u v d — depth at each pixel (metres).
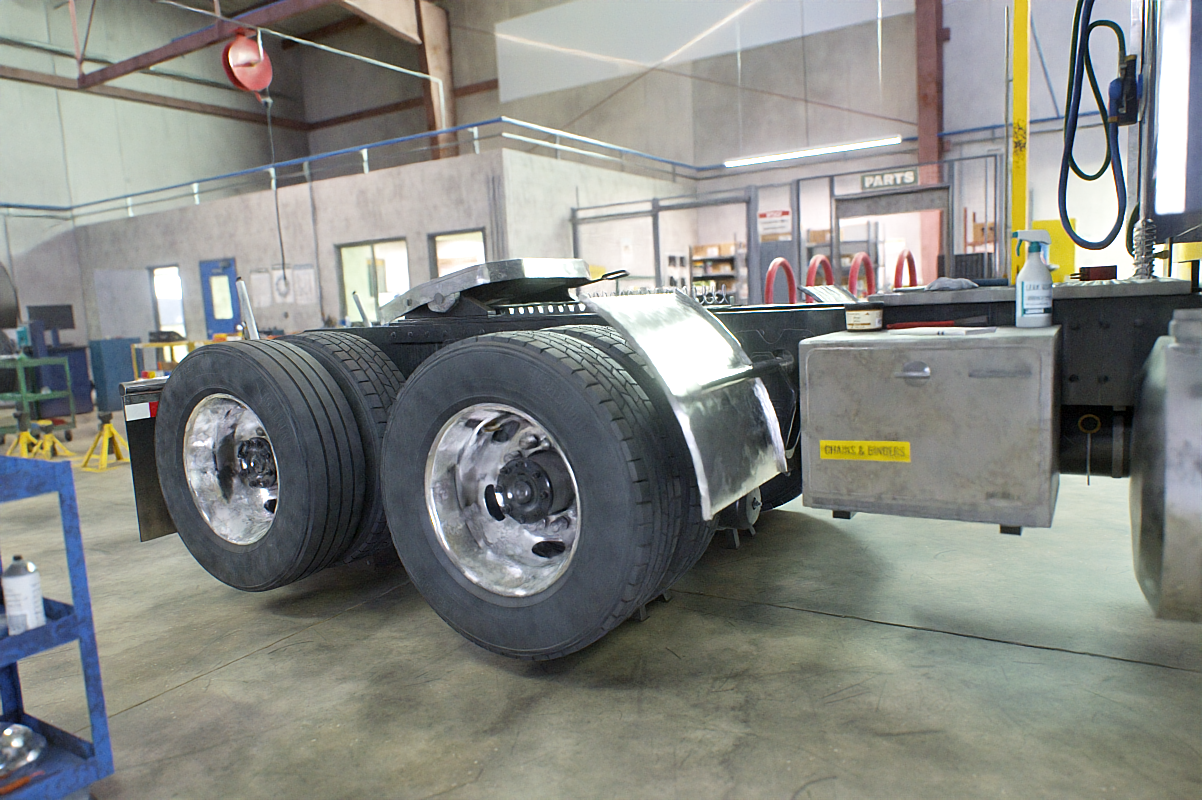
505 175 9.624
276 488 3.392
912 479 2.071
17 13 13.844
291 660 2.809
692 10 13.659
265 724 2.377
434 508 2.614
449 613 2.587
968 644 2.648
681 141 14.144
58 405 10.840
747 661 2.613
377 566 3.705
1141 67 3.430
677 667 2.597
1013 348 1.911
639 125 14.518
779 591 3.203
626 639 2.831
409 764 2.127
